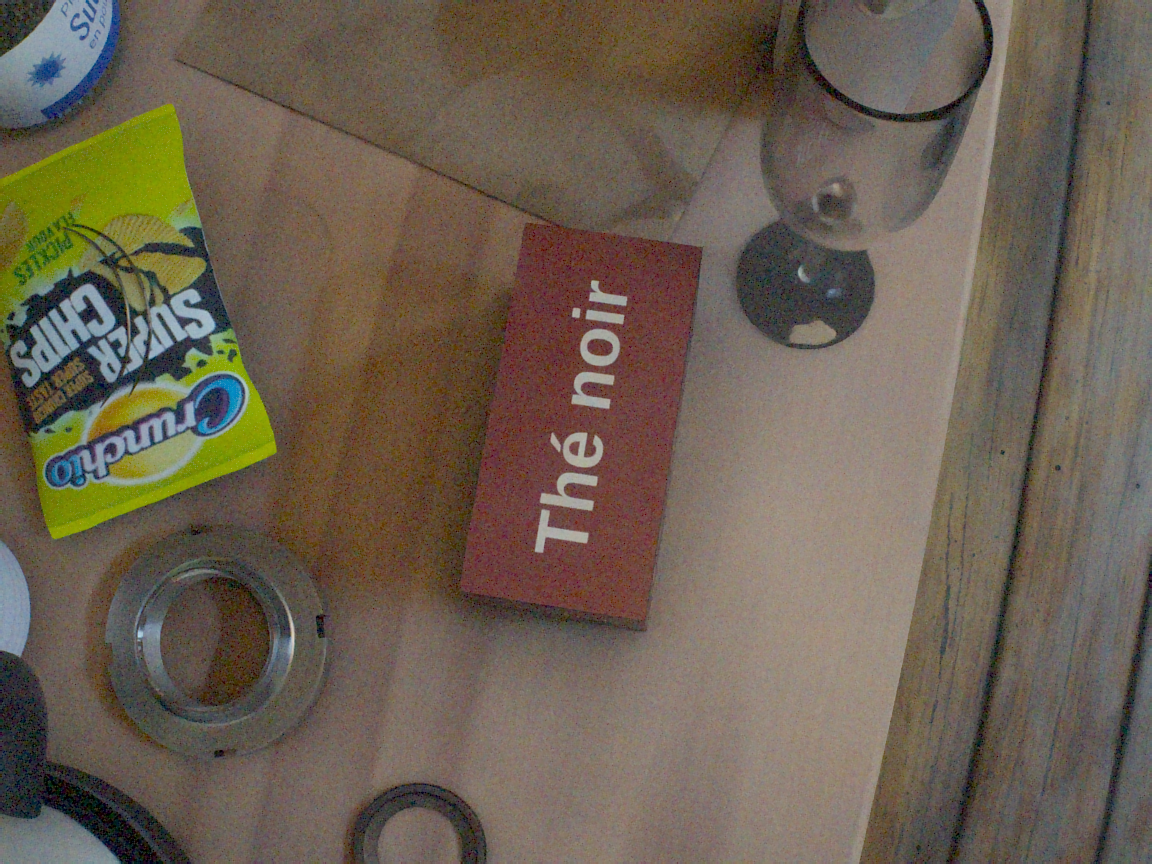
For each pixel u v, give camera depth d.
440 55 0.562
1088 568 1.351
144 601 0.508
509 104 0.556
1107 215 1.428
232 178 0.556
